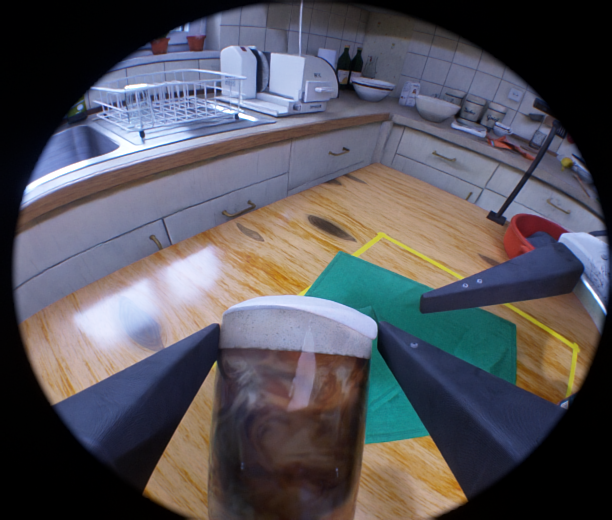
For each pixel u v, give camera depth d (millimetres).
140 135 562
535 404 57
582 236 144
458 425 63
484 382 71
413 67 1381
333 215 692
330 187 808
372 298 494
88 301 407
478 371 78
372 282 525
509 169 956
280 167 821
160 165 504
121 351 357
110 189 470
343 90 1449
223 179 678
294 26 1058
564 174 911
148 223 588
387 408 348
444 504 259
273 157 770
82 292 418
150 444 63
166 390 76
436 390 76
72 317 380
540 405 56
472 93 1277
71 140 633
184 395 88
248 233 592
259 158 730
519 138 1249
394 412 345
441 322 471
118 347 360
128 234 558
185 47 877
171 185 572
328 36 1240
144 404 64
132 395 64
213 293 457
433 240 667
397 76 1476
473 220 781
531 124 1173
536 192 933
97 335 367
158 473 255
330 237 620
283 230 616
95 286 431
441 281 555
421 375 87
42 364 313
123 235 550
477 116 1246
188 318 414
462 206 842
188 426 301
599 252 129
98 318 388
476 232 730
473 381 72
